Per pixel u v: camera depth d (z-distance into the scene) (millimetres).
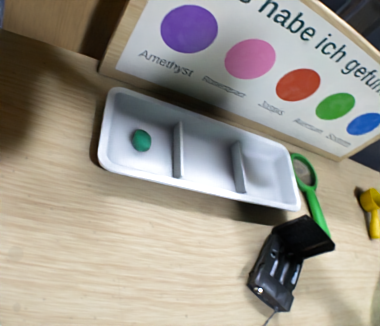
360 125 507
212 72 399
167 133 403
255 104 457
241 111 471
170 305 292
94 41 472
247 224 400
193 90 429
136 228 316
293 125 505
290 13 320
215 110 468
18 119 304
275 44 359
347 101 451
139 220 323
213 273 336
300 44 358
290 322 355
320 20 326
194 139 423
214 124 421
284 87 425
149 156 369
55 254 260
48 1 401
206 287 323
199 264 333
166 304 290
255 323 330
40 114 321
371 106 461
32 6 405
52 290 243
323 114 480
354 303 436
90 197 306
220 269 344
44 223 269
